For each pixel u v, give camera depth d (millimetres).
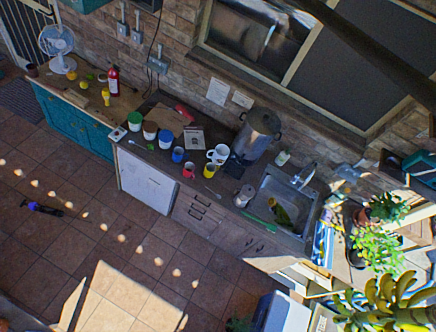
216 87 1911
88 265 2190
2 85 2884
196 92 2044
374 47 90
